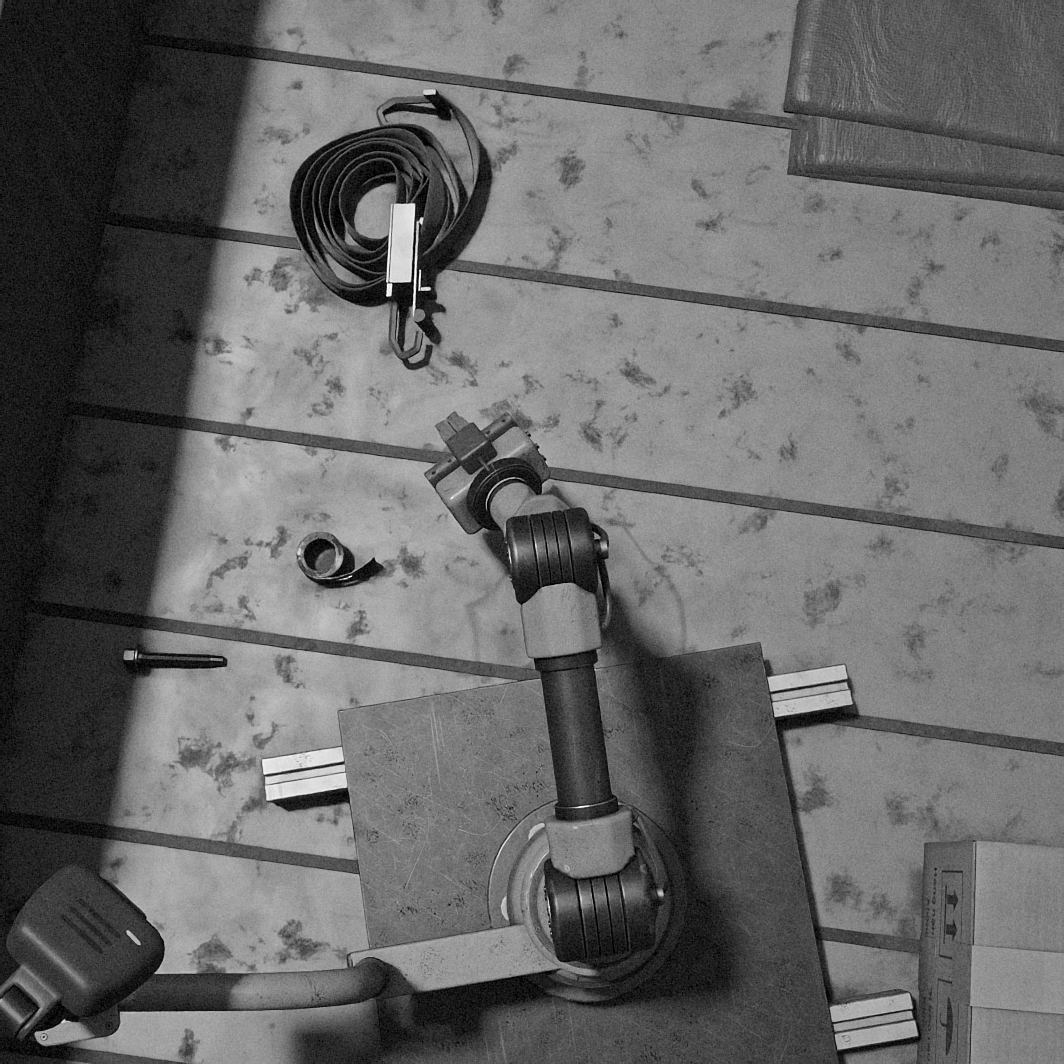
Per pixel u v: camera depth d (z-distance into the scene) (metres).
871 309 1.636
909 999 1.462
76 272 1.574
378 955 1.320
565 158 1.666
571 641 1.162
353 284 1.601
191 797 1.534
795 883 1.475
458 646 1.565
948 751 1.549
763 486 1.599
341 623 1.568
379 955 1.320
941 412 1.616
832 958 1.510
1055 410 1.617
